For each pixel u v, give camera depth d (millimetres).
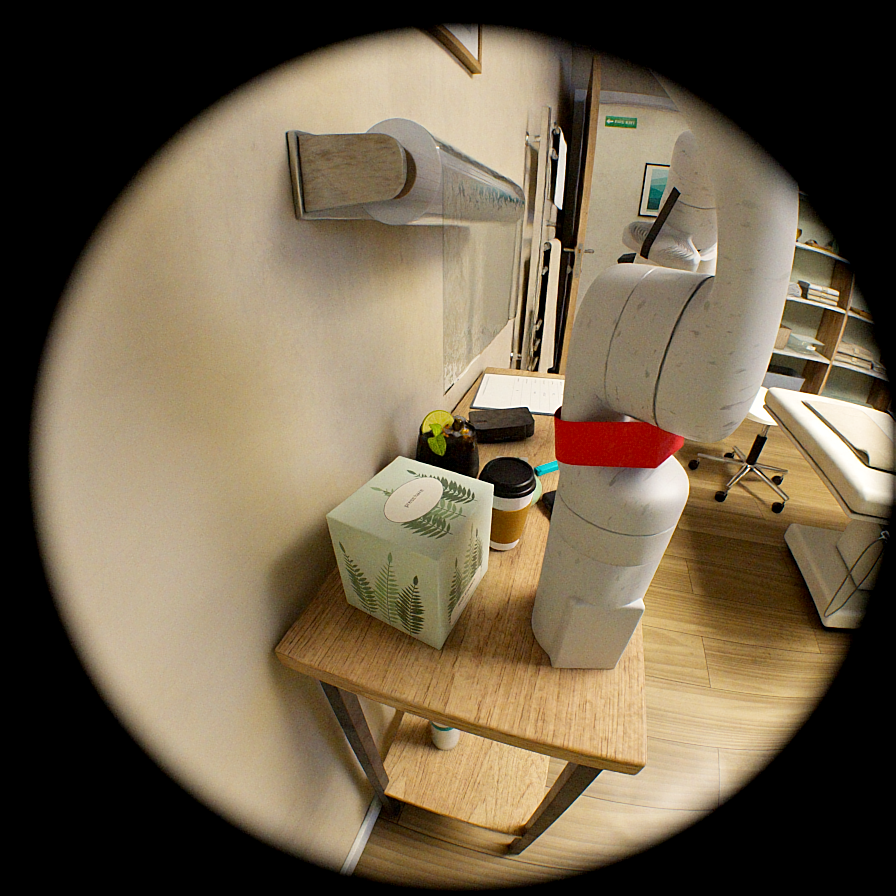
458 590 355
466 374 908
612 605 286
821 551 1303
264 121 237
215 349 251
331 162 269
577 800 793
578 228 1988
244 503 304
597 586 278
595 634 307
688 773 820
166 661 243
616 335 198
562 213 2702
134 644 216
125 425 199
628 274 203
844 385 2613
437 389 723
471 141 655
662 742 897
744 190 128
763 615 1218
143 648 223
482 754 701
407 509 336
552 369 3332
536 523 508
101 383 180
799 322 2531
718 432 194
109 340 180
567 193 2610
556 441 255
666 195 361
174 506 240
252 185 247
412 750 705
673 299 181
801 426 1077
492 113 741
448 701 313
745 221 133
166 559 238
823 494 1822
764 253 138
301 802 449
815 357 2362
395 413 559
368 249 413
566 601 303
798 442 1103
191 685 266
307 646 352
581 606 289
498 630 373
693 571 1406
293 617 394
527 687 324
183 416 237
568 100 2185
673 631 1188
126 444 201
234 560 301
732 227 139
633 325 191
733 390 173
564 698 314
